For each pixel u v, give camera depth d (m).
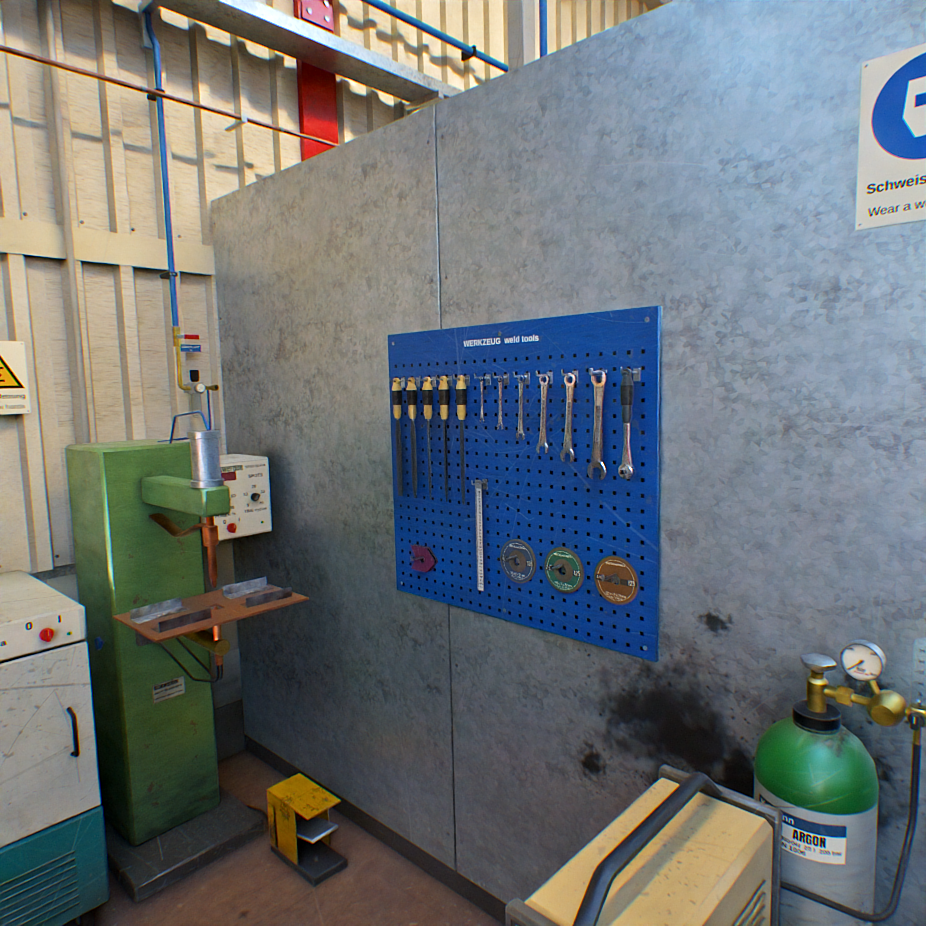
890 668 1.314
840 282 1.309
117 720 2.406
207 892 2.295
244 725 3.185
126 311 2.710
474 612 2.075
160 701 2.471
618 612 1.704
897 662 1.305
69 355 2.593
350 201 2.287
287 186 2.527
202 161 2.905
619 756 1.763
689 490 1.561
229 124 3.009
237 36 2.979
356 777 2.595
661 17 1.498
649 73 1.529
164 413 2.875
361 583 2.453
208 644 2.176
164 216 2.796
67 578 2.607
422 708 2.287
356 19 3.468
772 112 1.362
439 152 1.988
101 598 2.396
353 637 2.519
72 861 2.039
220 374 3.013
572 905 0.964
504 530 1.938
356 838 2.552
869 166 1.255
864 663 1.175
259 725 3.085
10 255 2.415
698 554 1.561
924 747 1.288
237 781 2.946
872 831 1.189
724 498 1.506
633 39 1.547
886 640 1.314
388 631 2.373
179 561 2.492
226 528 2.576
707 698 1.580
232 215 2.814
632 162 1.578
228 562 3.089
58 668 1.980
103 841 2.104
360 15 3.484
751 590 1.485
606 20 5.053
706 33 1.435
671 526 1.600
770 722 1.485
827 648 1.390
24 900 1.951
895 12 1.208
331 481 2.518
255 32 2.894
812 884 1.189
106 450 2.292
